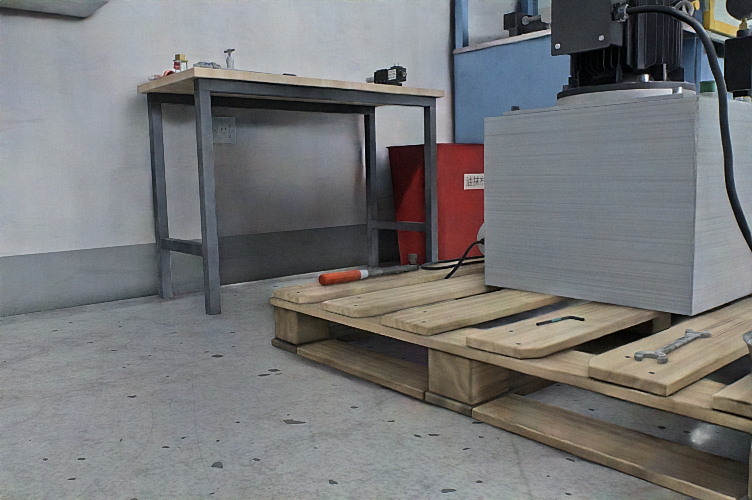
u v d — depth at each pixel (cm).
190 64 195.6
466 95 264.4
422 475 74.9
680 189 99.4
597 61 115.2
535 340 87.9
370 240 238.3
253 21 208.4
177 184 195.7
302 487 72.6
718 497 65.8
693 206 98.2
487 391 94.0
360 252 244.7
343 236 238.8
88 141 178.0
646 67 113.5
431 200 212.4
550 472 74.8
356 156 240.2
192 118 197.3
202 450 83.0
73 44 173.6
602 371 75.0
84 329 151.4
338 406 97.7
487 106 256.5
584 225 112.8
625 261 107.5
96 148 179.5
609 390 74.4
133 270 188.7
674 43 113.9
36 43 167.7
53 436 88.5
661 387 69.7
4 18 162.5
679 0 113.7
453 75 271.1
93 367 120.7
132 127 185.6
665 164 100.9
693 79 241.8
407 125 255.9
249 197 212.1
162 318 161.4
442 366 95.6
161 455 81.8
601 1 107.4
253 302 179.1
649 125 102.3
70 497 71.3
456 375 93.5
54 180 173.0
